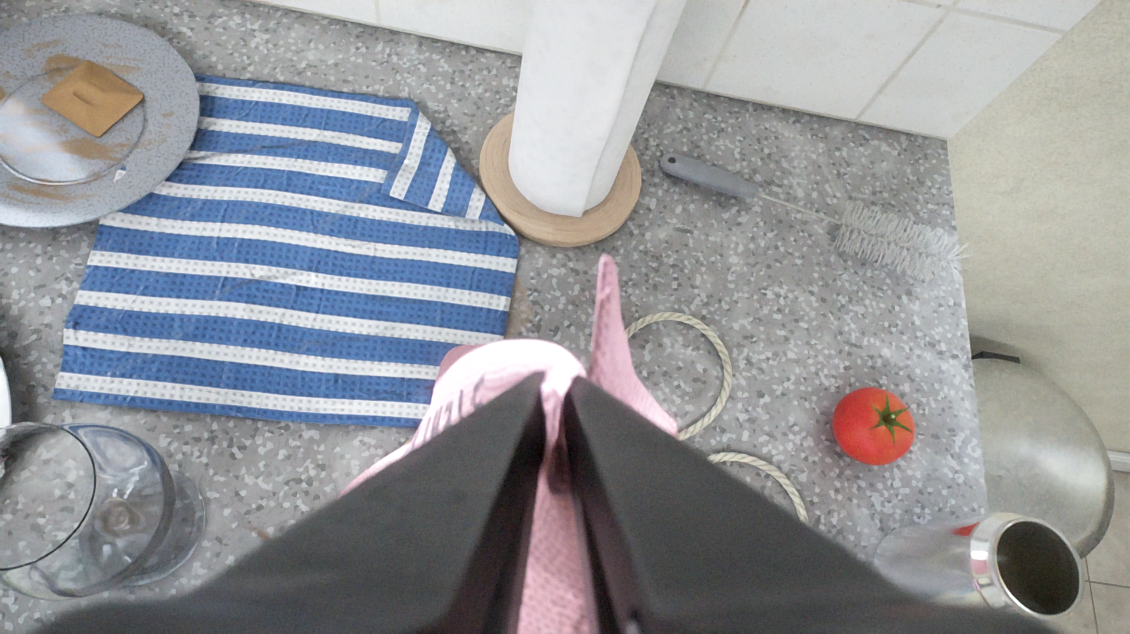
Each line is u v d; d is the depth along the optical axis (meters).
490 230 0.564
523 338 0.540
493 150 0.582
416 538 0.057
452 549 0.056
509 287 0.549
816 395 0.556
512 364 0.121
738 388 0.549
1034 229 0.800
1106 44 0.557
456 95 0.614
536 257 0.567
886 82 0.613
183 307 0.508
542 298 0.554
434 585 0.051
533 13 0.417
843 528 0.519
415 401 0.505
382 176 0.566
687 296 0.573
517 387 0.094
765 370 0.558
